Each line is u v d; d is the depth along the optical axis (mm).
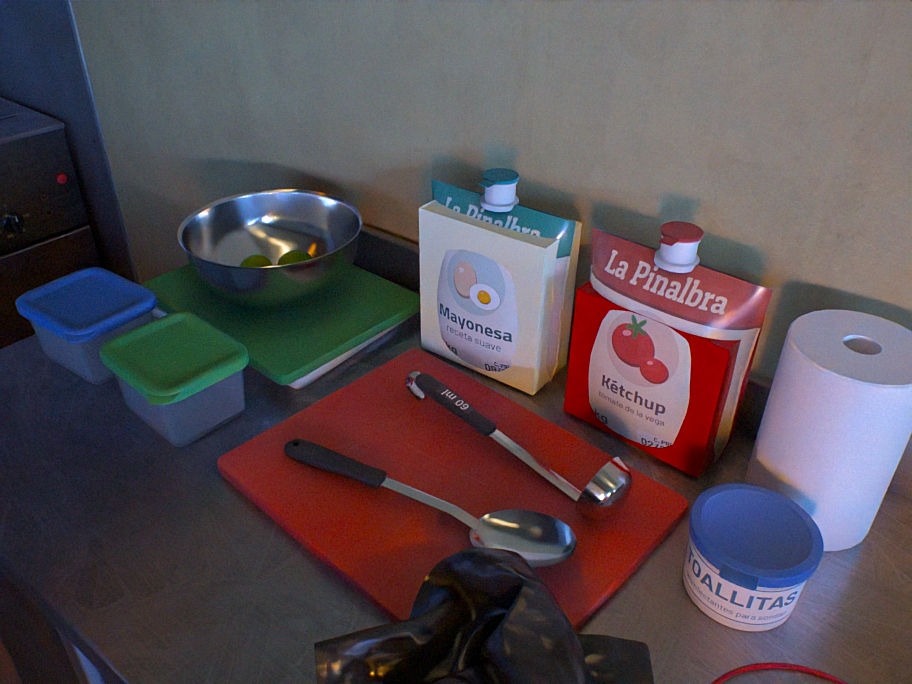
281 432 866
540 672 555
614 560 721
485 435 840
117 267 1817
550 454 841
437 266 945
